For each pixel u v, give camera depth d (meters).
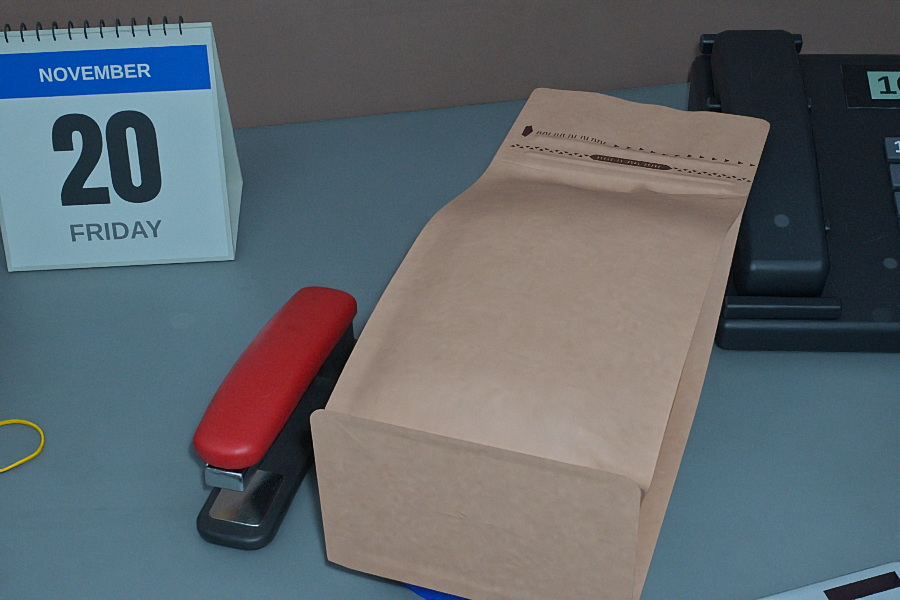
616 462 0.508
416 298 0.573
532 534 0.523
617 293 0.561
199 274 0.791
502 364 0.527
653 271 0.574
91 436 0.689
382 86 0.921
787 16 0.938
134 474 0.668
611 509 0.500
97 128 0.766
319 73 0.907
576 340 0.538
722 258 0.659
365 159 0.881
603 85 0.948
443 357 0.533
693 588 0.606
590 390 0.519
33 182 0.776
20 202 0.780
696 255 0.589
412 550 0.553
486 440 0.513
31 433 0.692
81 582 0.616
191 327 0.754
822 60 0.821
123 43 0.749
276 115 0.921
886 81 0.808
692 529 0.633
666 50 0.939
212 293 0.777
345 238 0.815
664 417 0.521
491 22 0.904
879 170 0.771
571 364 0.527
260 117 0.920
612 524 0.504
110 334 0.751
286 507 0.642
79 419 0.699
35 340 0.748
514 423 0.512
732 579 0.609
